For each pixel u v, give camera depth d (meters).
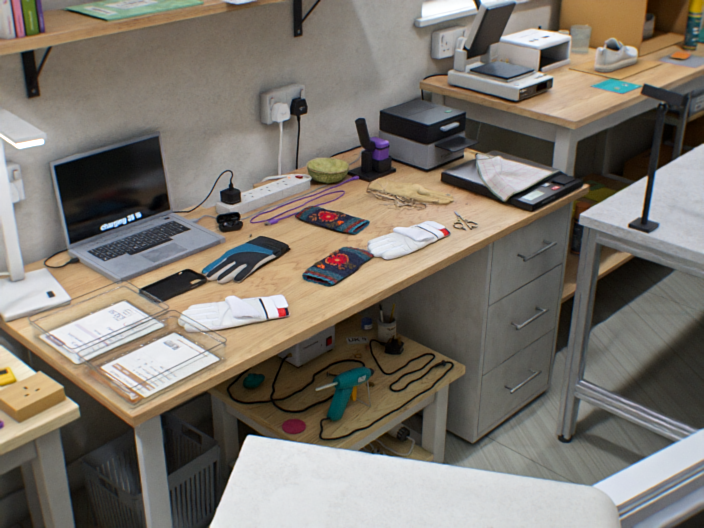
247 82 2.601
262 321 2.002
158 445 1.823
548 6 3.573
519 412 2.953
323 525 1.207
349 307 2.060
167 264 2.239
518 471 2.695
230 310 2.007
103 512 2.371
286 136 2.780
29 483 2.356
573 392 2.721
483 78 2.947
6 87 2.089
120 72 2.293
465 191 2.658
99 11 2.055
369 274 2.199
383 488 1.278
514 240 2.570
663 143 4.743
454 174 2.679
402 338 2.705
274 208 2.535
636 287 3.703
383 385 2.490
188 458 2.517
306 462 1.317
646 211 2.385
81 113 2.251
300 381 2.506
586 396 2.696
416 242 2.314
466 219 2.483
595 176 4.098
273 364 2.580
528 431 2.865
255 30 2.561
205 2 2.173
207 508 2.455
